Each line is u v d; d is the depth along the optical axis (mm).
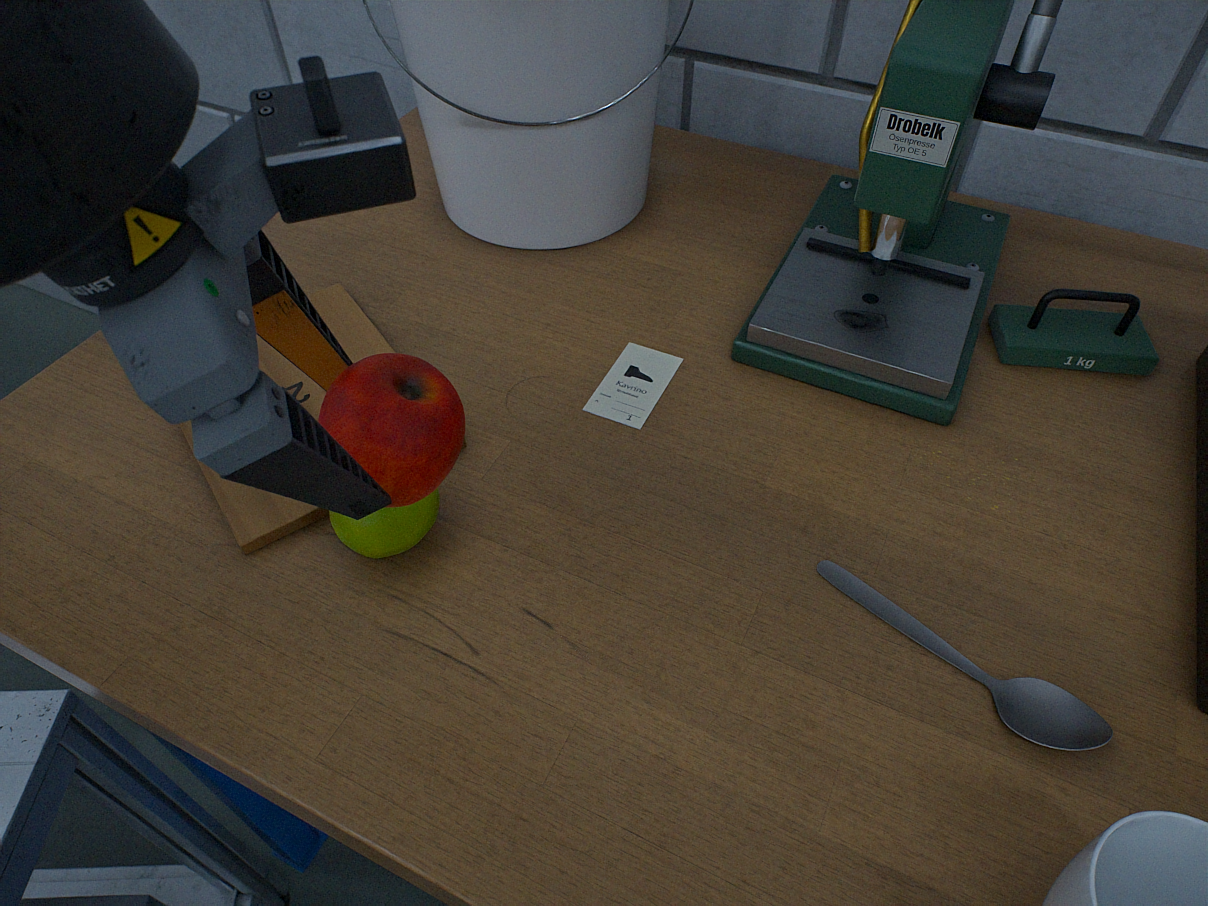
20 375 1908
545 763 450
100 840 1218
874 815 431
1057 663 490
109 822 1235
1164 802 436
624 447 609
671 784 442
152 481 586
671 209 830
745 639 501
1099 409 636
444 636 502
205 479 588
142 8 210
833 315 651
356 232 802
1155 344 688
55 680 1391
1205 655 477
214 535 554
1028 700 473
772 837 424
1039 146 817
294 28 1140
